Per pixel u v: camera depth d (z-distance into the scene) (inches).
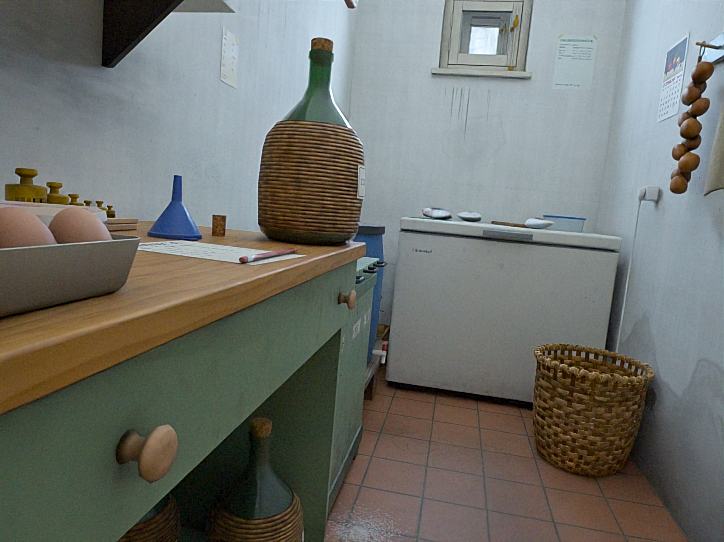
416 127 115.87
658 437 67.36
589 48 106.87
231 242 31.34
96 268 12.54
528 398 91.35
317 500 43.65
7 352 8.50
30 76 31.98
